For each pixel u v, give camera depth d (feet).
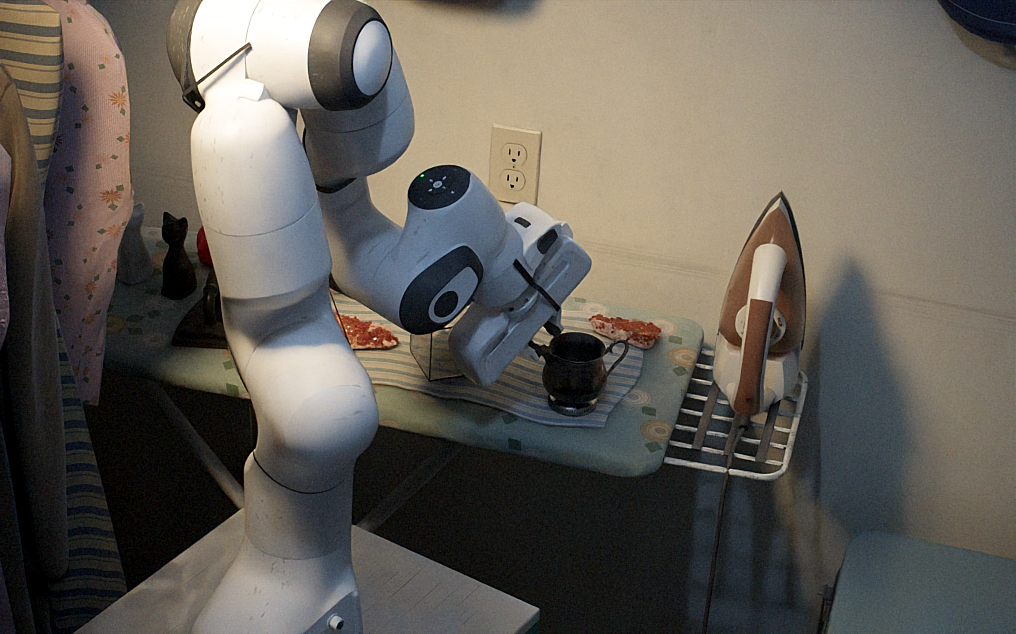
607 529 9.589
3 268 6.036
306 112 6.329
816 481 9.197
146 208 9.280
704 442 9.228
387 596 7.143
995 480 8.986
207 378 7.972
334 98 5.819
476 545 9.810
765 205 8.576
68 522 7.454
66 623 7.691
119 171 6.970
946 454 8.976
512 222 7.314
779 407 9.049
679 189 8.630
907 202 8.425
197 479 9.995
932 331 8.693
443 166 6.956
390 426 7.878
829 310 8.754
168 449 9.943
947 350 8.722
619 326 8.424
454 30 8.500
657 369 8.300
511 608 7.144
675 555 9.575
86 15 6.704
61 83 6.583
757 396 7.966
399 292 6.848
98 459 10.073
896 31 8.074
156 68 8.908
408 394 7.972
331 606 6.648
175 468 9.992
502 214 7.054
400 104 6.372
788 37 8.187
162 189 9.210
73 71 6.810
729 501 9.356
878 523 9.234
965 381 8.776
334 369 6.099
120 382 9.805
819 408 9.005
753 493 9.305
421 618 7.052
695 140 8.501
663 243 8.774
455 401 7.957
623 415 7.972
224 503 10.031
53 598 7.614
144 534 10.247
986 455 8.933
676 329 8.600
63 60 6.553
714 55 8.296
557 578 9.799
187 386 8.002
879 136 8.309
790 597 9.546
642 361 8.346
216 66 5.865
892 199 8.433
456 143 8.759
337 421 6.035
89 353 7.432
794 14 8.133
